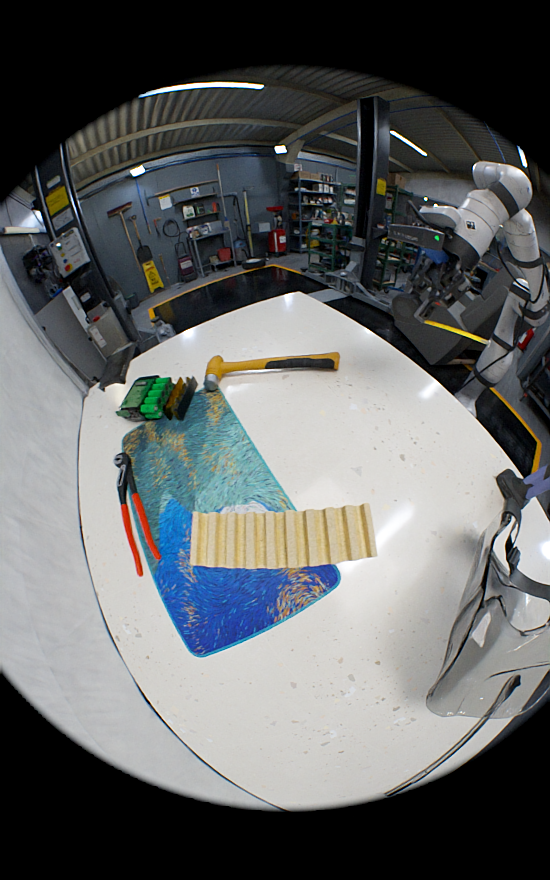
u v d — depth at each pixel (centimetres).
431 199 245.5
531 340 149.4
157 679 14.7
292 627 21.5
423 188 233.6
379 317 197.8
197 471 34.0
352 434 36.7
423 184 222.1
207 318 209.7
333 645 19.6
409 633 19.0
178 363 50.5
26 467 18.5
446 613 19.4
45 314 85.1
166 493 32.0
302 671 17.6
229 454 35.5
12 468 14.8
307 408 40.1
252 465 34.3
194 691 14.6
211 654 18.7
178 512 30.3
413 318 27.8
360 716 11.6
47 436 26.9
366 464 33.6
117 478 33.6
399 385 42.9
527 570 18.3
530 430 115.2
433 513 28.3
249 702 14.3
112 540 27.2
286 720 12.3
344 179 264.5
